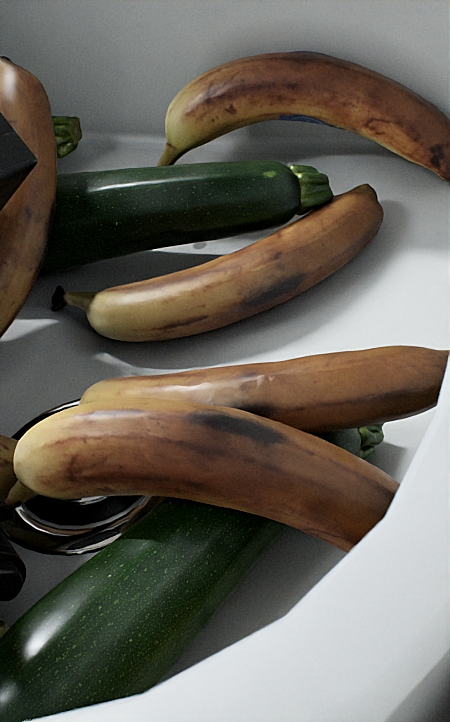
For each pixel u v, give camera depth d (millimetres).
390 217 609
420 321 545
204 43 651
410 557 63
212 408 409
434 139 607
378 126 611
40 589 464
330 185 639
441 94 625
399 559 63
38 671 375
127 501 491
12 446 472
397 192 624
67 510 492
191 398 437
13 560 432
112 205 572
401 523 64
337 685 58
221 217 566
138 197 570
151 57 667
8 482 462
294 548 459
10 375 564
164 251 618
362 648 59
